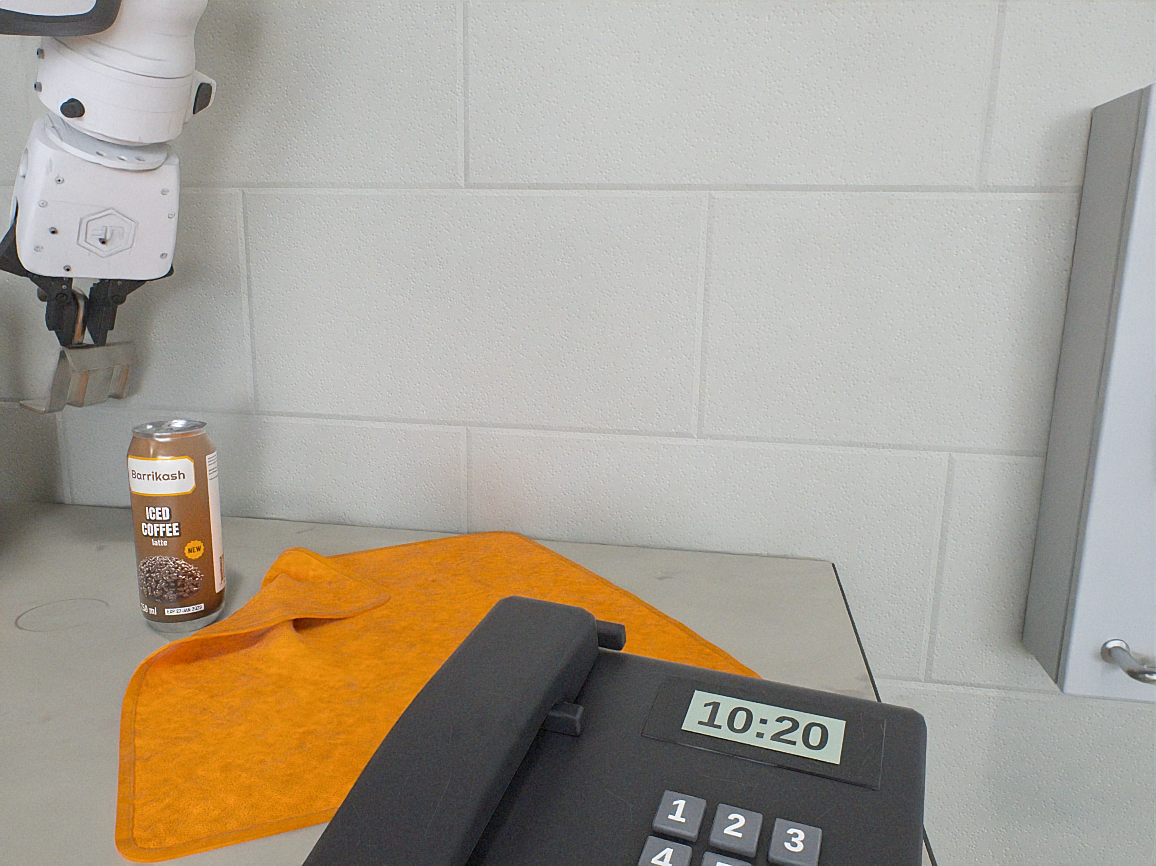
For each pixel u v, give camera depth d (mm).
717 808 302
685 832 294
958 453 693
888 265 673
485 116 702
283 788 397
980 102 638
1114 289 574
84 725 450
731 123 671
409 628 569
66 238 598
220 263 768
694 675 365
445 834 264
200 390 796
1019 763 734
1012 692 724
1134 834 729
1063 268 652
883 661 737
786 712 341
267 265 761
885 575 722
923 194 659
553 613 361
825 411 703
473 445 762
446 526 781
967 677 726
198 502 547
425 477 775
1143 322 565
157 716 456
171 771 409
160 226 633
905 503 707
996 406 680
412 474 777
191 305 781
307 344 769
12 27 471
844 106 655
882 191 664
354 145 726
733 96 667
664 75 672
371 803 276
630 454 739
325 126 727
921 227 663
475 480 768
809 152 665
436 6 692
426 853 259
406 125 715
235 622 540
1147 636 604
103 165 570
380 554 705
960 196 655
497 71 693
